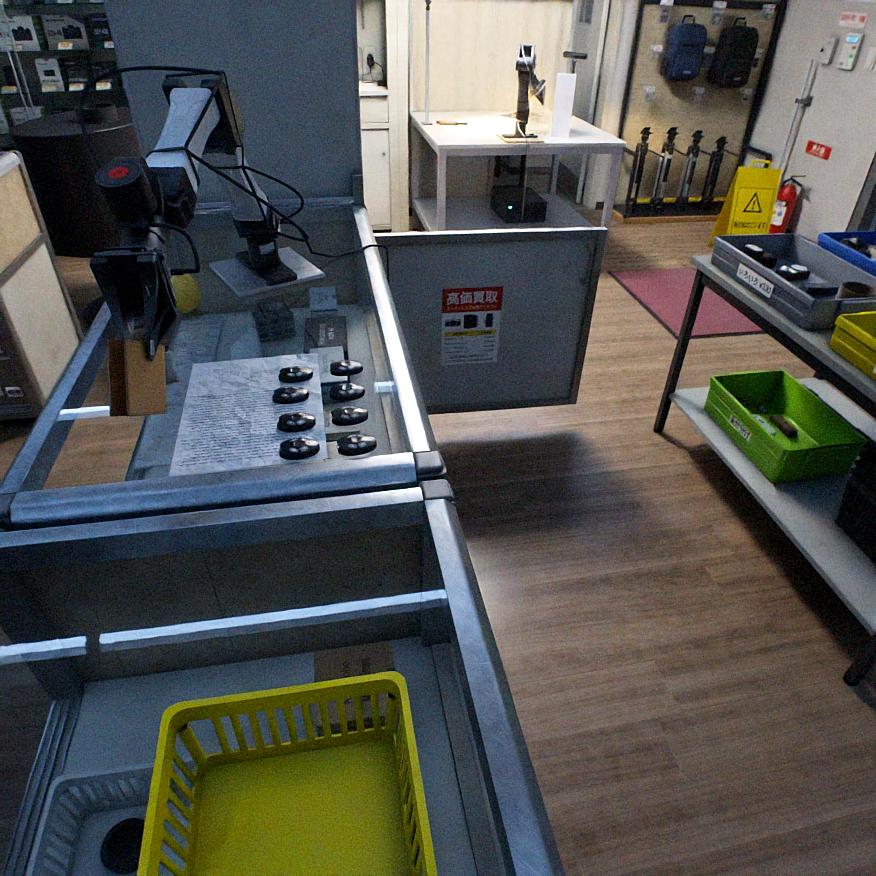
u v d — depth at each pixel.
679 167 4.743
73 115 2.806
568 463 2.287
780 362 2.936
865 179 3.719
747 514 2.083
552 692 1.548
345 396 0.950
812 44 3.985
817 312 1.592
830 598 1.797
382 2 3.735
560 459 2.305
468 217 3.868
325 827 0.470
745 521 2.056
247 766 0.506
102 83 3.431
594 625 1.713
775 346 3.067
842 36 3.742
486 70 3.844
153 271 0.715
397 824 0.473
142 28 1.422
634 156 4.292
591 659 1.626
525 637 1.678
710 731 1.468
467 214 3.918
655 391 2.700
